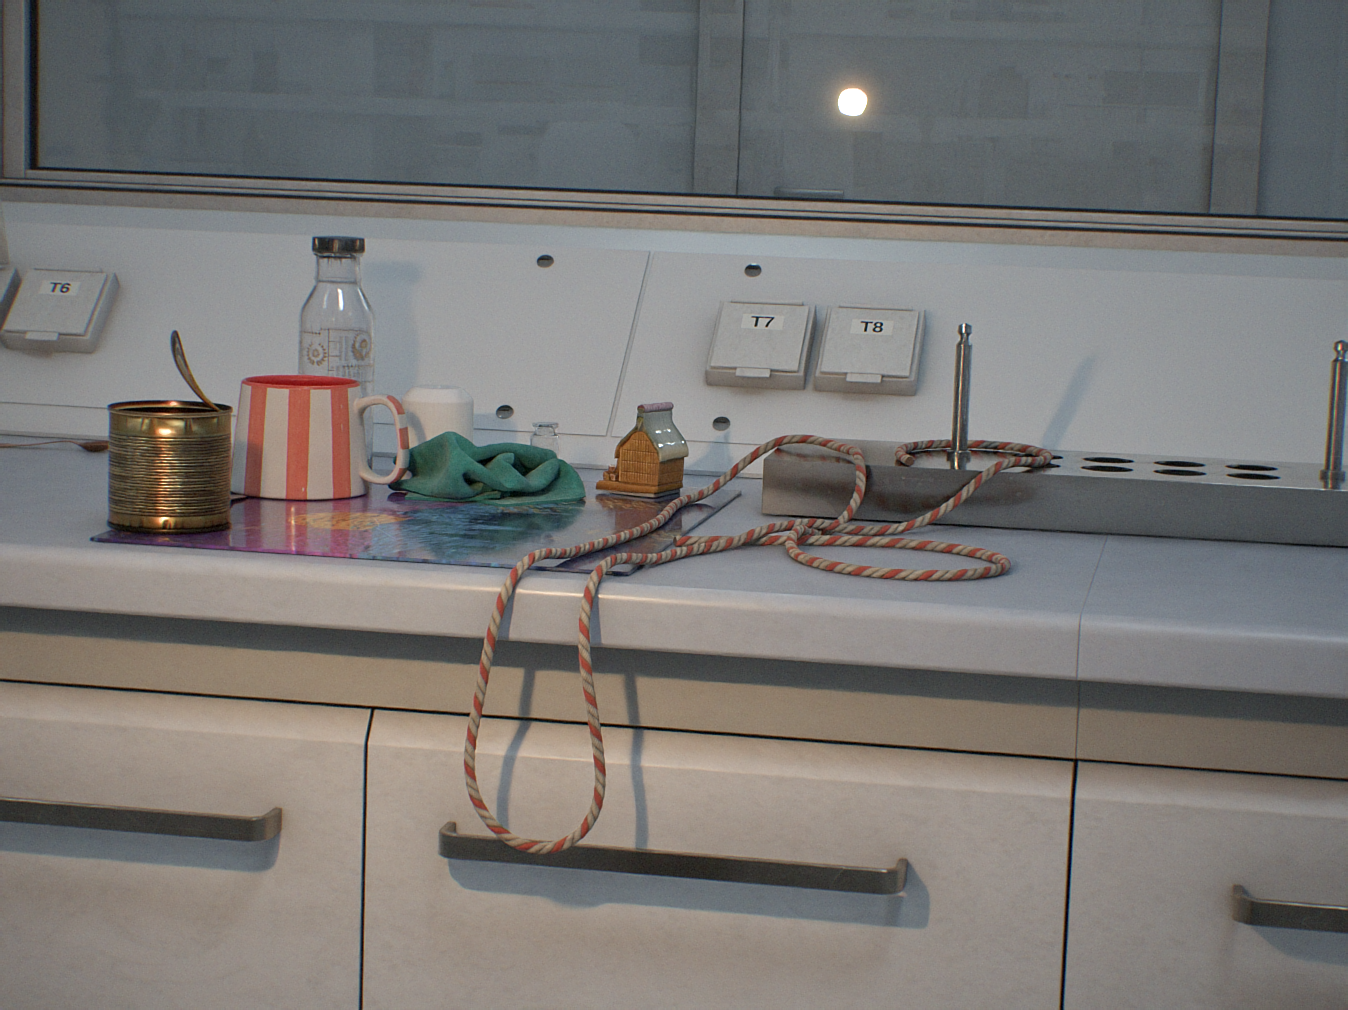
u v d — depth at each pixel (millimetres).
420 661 1873
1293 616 1769
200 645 1900
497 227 2543
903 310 2395
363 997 1903
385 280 2513
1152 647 1739
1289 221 2528
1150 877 1793
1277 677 1727
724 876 1811
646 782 1847
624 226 2624
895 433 2341
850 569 1864
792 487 2114
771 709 1833
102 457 2325
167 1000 1930
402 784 1878
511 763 1862
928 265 2456
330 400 2104
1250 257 2426
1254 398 2325
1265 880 1780
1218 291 2403
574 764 1854
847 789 1822
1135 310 2399
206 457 1924
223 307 2512
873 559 1936
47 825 1894
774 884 1805
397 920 1891
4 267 2545
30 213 2617
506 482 2113
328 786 1888
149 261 2559
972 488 2069
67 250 2578
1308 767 1774
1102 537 2072
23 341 2497
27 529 1941
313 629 1884
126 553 1862
